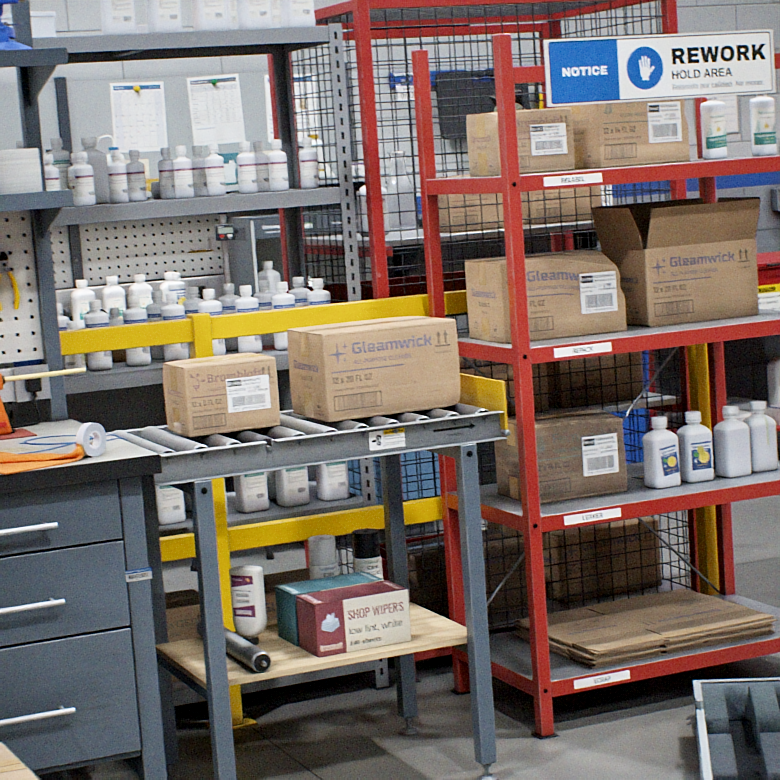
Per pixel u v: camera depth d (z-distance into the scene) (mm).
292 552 7276
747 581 6287
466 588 4427
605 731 4796
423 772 4578
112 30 4947
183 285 7273
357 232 5341
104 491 4029
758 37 4850
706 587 5600
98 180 5169
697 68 4787
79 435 4033
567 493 4911
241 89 7654
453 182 4892
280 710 5182
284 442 4231
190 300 5258
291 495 5251
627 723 4849
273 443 4221
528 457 4694
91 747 4065
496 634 5274
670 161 4954
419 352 4451
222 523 4982
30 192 4374
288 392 7329
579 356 4727
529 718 4950
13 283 4638
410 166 8006
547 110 4822
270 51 5504
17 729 3998
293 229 5580
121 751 4092
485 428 4424
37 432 4515
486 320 4896
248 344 5173
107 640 4059
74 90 7388
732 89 4832
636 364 5576
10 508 3953
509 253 4641
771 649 5028
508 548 5587
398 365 4432
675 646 4945
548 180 4652
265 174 5312
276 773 4649
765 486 4977
